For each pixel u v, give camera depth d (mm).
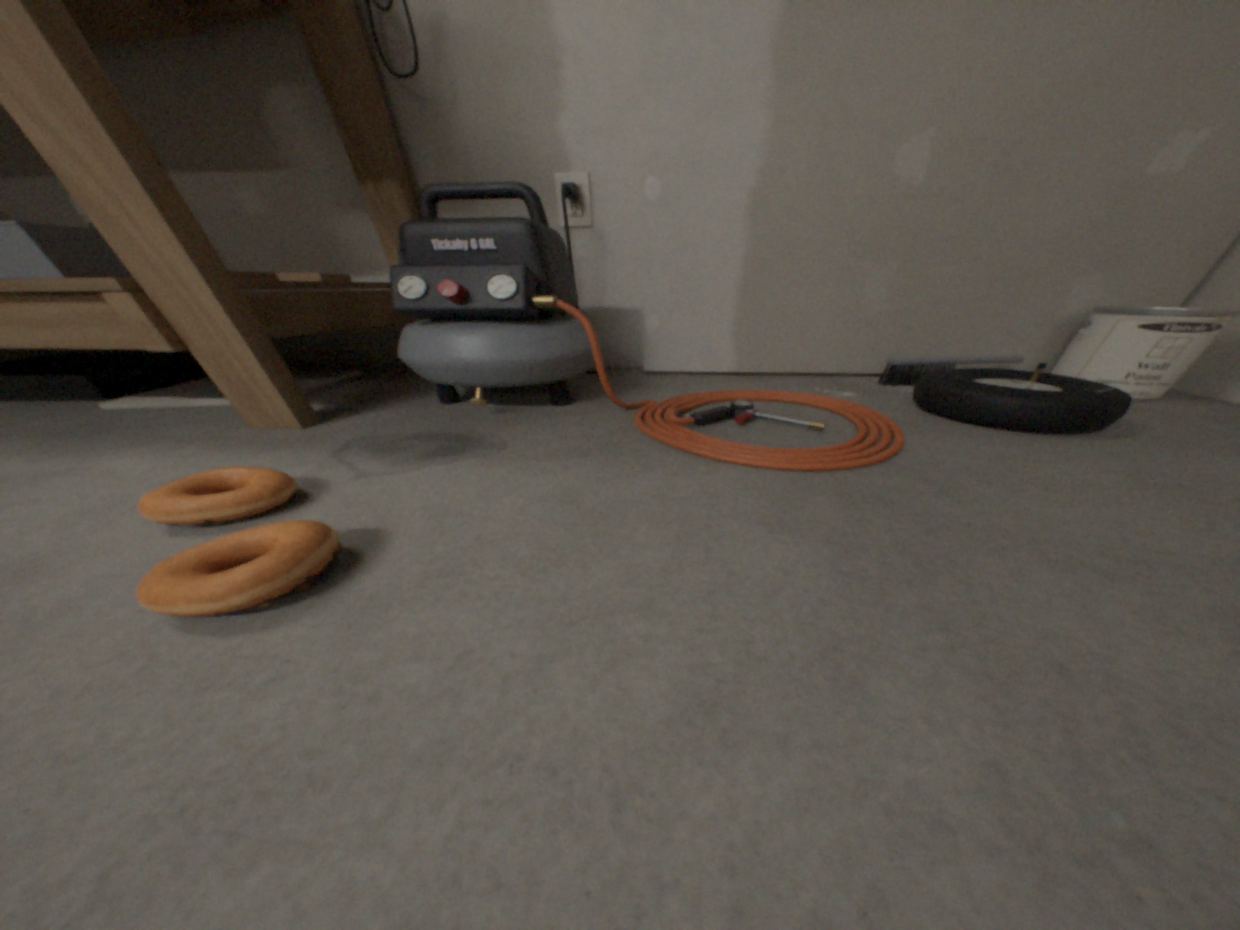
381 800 163
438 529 345
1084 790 164
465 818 157
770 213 726
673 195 720
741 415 592
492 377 591
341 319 754
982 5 554
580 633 240
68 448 527
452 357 563
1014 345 839
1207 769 171
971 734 185
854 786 166
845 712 195
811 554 310
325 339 1060
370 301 822
